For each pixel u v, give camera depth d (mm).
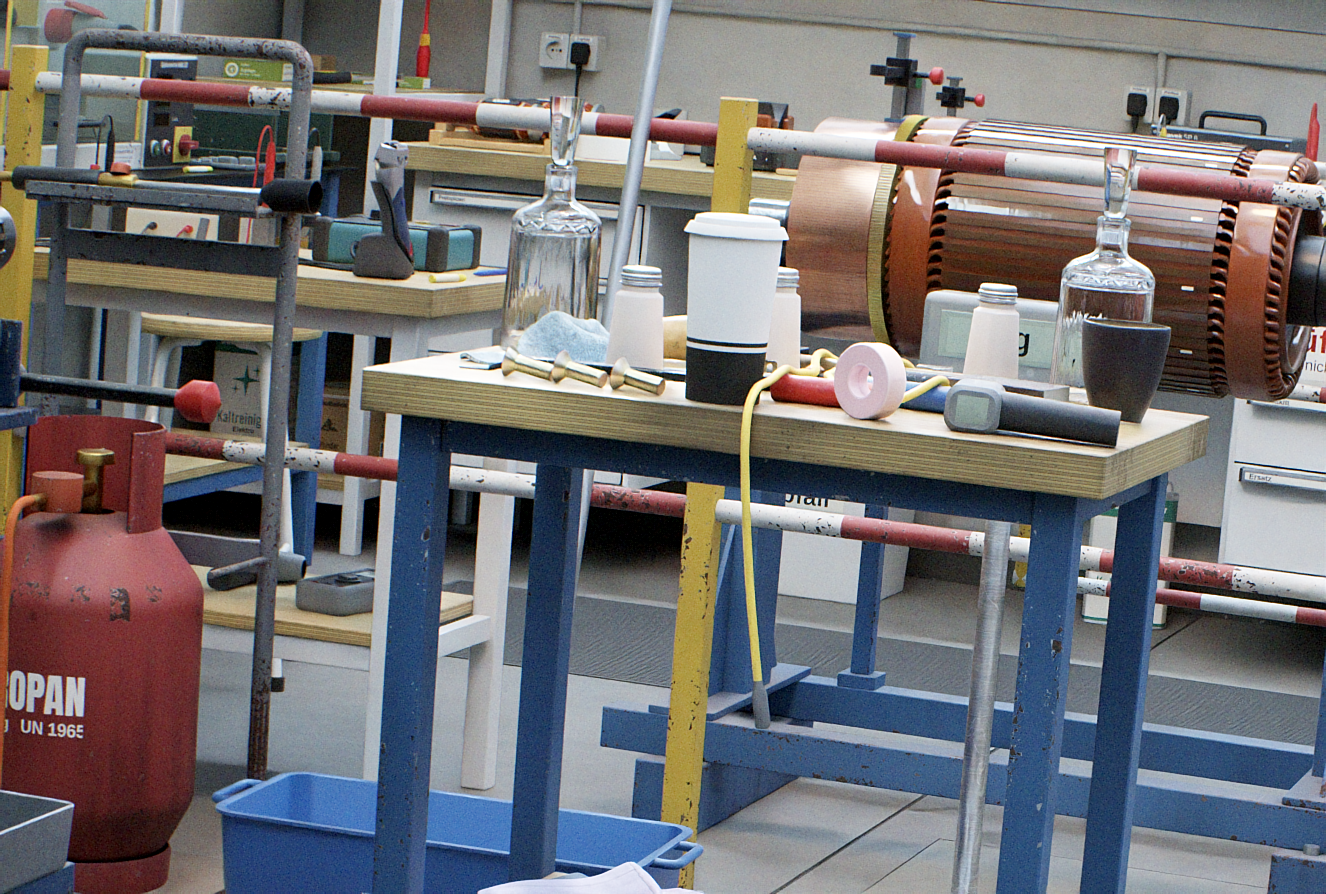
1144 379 3435
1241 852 5383
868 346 3260
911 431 3218
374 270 4852
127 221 5138
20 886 2825
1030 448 3192
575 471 3734
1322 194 4365
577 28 7667
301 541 7104
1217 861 5308
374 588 4892
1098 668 6808
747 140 4534
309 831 4172
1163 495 3593
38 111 4796
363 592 5038
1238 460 6787
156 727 4400
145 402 2911
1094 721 5426
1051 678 3257
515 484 4699
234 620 4959
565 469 3722
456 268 5095
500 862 4130
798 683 5525
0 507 4896
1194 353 4959
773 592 5365
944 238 4986
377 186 4817
